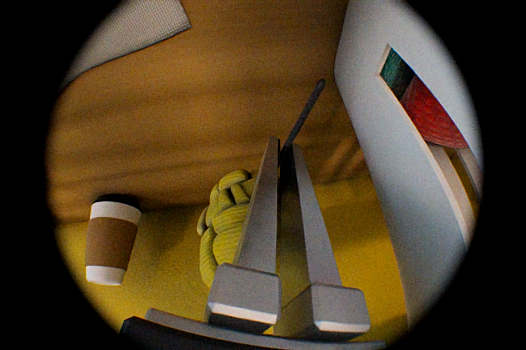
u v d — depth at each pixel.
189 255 0.266
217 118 0.161
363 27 0.086
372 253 0.261
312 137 0.206
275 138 0.127
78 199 0.226
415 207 0.068
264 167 0.094
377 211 0.293
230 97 0.145
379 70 0.084
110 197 0.225
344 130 0.205
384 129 0.083
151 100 0.134
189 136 0.172
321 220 0.075
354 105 0.109
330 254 0.062
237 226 0.100
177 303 0.233
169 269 0.255
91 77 0.107
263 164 0.096
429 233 0.061
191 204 0.297
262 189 0.079
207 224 0.123
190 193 0.266
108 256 0.193
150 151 0.179
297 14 0.103
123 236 0.214
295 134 0.113
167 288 0.242
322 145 0.223
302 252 0.063
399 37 0.064
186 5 0.089
